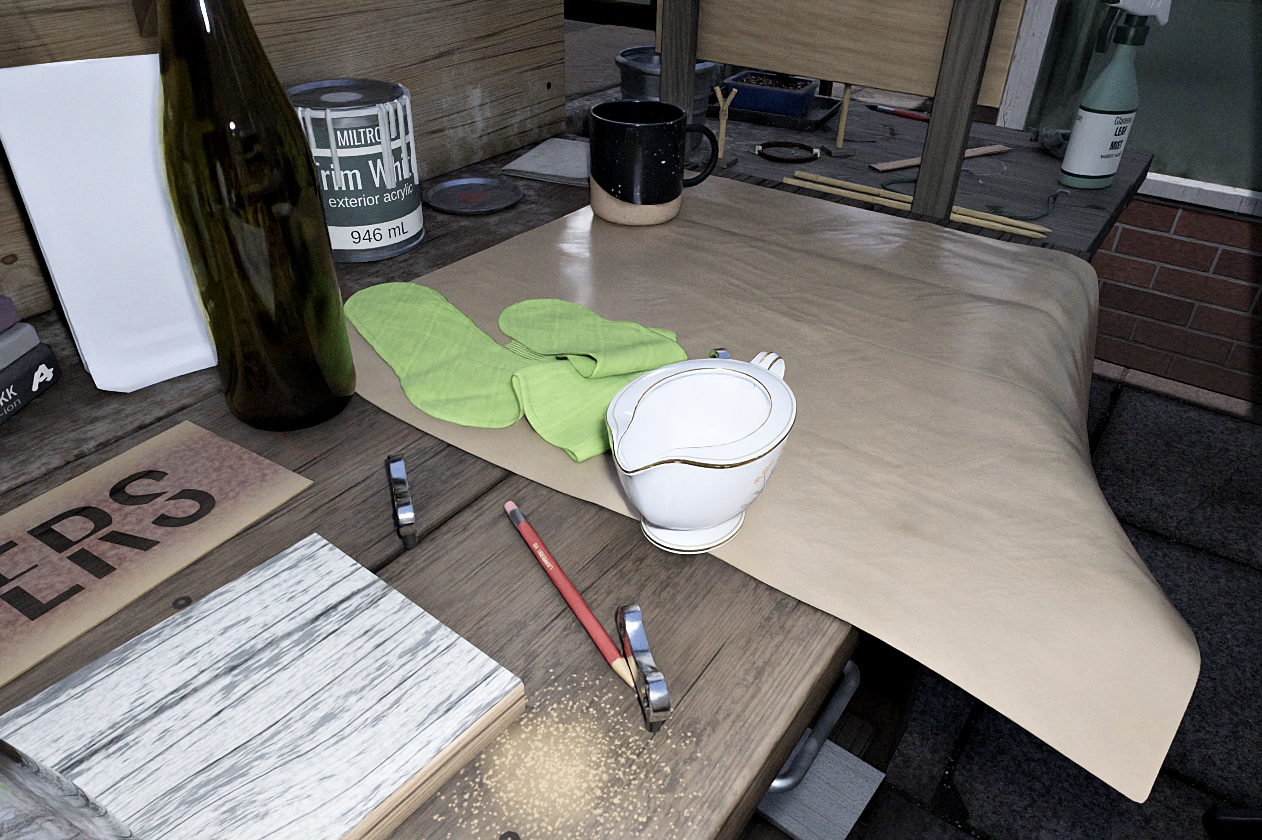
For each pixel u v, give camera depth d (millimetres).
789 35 929
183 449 501
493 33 909
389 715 332
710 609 409
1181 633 406
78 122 482
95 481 475
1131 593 417
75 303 519
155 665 349
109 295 528
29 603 401
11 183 593
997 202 1010
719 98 1064
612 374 555
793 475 495
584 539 447
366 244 720
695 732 352
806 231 807
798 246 778
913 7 848
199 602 378
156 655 353
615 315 655
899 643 393
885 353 616
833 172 1088
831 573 428
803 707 373
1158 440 2081
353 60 781
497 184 891
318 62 753
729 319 654
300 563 400
